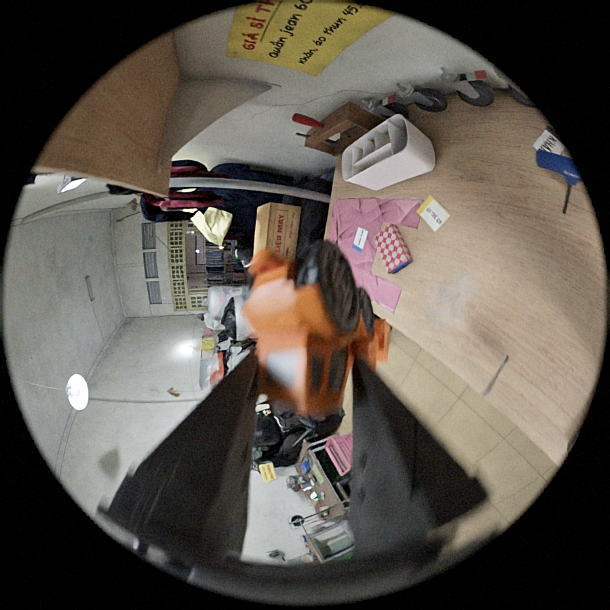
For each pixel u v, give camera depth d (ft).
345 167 1.385
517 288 0.586
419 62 0.394
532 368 0.475
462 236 0.865
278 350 0.271
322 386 0.265
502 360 0.653
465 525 1.224
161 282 16.340
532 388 0.450
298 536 4.055
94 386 7.470
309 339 0.252
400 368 4.082
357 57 0.527
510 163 0.449
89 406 6.041
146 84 0.318
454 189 0.841
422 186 1.054
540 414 0.356
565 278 0.315
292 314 0.254
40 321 3.634
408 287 1.291
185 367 12.294
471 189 0.736
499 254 0.666
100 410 6.334
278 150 2.696
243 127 1.807
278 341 0.272
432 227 1.048
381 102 0.868
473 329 0.840
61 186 1.115
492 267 0.715
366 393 0.248
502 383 0.630
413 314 1.259
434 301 1.094
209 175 1.814
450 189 0.867
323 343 0.280
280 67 0.713
